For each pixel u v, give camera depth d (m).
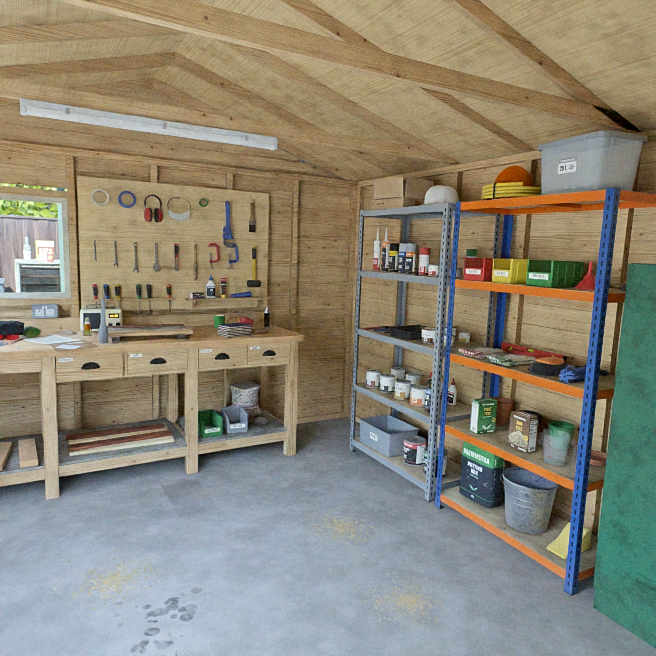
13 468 3.069
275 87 3.216
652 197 2.313
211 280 4.012
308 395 4.705
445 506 3.229
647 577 2.132
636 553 2.166
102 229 3.643
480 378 3.493
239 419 3.996
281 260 4.393
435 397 3.180
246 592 2.365
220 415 4.133
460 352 3.097
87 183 3.559
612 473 2.237
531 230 3.101
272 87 3.229
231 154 4.066
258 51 2.778
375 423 4.049
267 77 3.112
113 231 3.678
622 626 2.251
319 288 4.607
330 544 2.768
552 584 2.512
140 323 3.846
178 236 3.897
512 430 2.788
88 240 3.610
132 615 2.201
